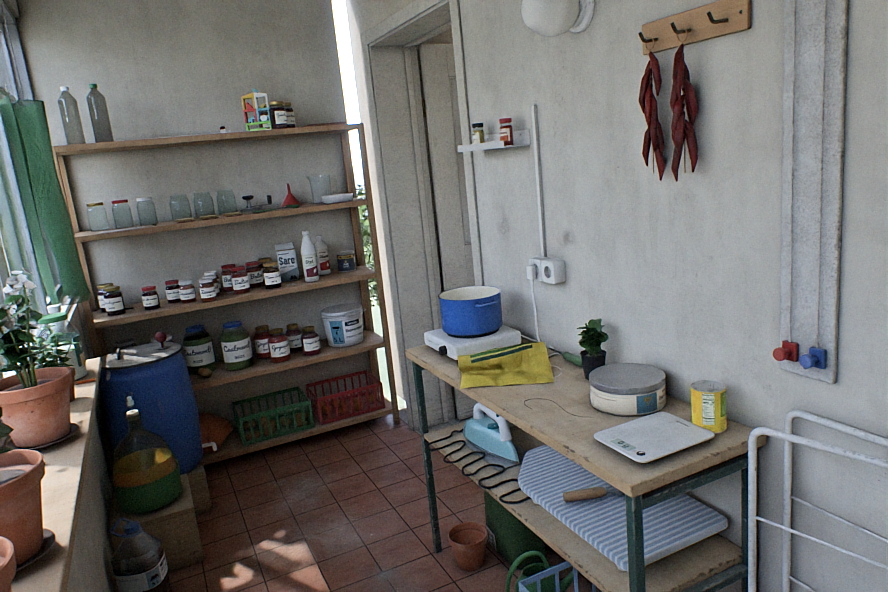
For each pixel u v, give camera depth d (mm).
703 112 1454
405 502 2888
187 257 3449
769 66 1289
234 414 3640
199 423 3033
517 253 2289
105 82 3165
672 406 1636
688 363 1637
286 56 3514
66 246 2486
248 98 3303
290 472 3284
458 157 3455
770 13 1267
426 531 2649
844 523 1323
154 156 3307
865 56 1123
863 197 1170
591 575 1521
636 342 1801
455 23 2366
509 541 2335
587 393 1775
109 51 3153
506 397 1805
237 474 3321
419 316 3534
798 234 1286
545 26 1694
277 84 3516
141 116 3255
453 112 3403
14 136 2232
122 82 3196
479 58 2281
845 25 1135
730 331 1498
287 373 3783
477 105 2353
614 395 1605
